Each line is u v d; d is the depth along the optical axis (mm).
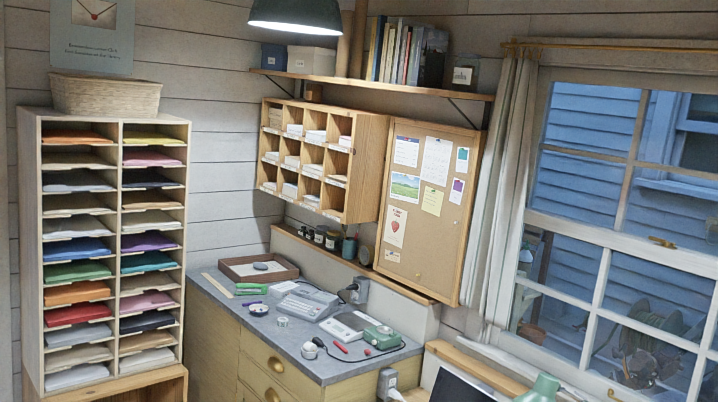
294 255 2728
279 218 2907
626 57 1552
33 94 2066
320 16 1674
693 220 3203
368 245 2370
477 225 1901
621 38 1559
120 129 1973
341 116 2229
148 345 2244
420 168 2070
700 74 1461
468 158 1901
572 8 1678
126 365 2207
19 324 2215
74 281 2128
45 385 2042
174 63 2375
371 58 2086
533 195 1908
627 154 3461
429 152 2031
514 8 1826
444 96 1720
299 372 1949
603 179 3576
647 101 1601
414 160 2089
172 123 2090
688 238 3228
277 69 2445
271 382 2095
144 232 2345
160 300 2285
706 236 3076
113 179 2045
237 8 2500
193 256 2637
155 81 2340
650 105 3343
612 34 1593
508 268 1787
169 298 2313
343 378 1869
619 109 3478
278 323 2137
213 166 2599
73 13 2089
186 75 2419
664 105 3262
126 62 2248
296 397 1975
